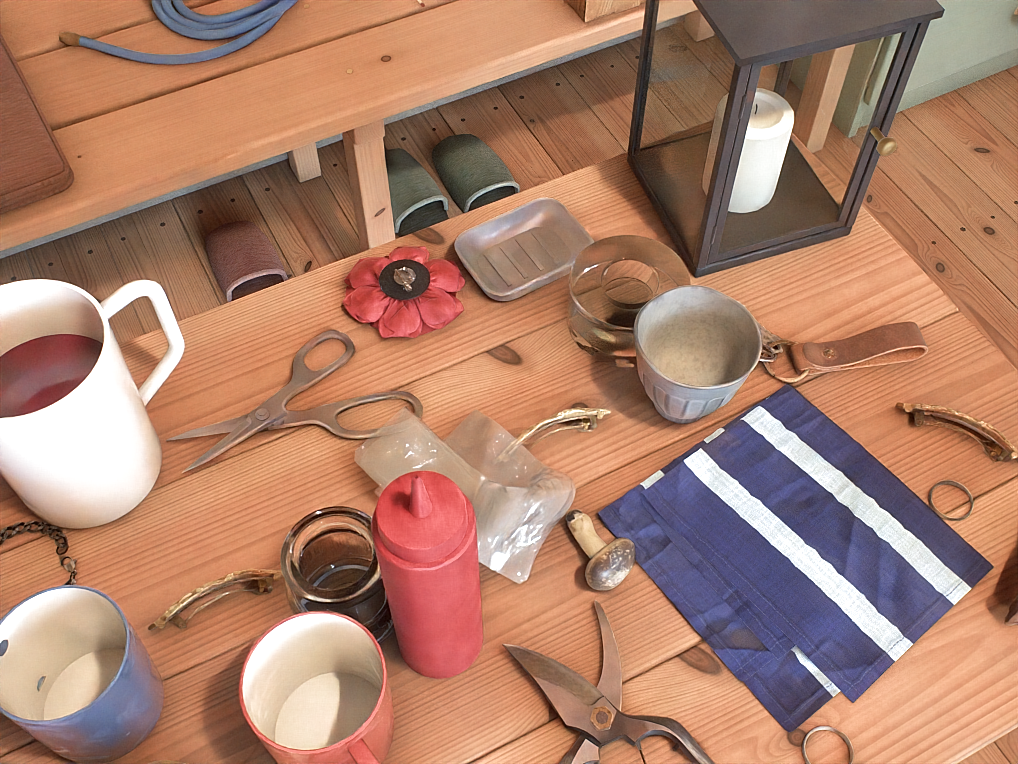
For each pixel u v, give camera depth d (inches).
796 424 31.70
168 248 69.84
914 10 28.54
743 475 30.80
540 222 36.01
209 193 72.51
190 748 26.71
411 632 25.42
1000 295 68.01
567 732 26.97
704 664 27.94
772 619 28.43
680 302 30.91
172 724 27.03
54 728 23.70
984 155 74.78
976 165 74.25
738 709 27.30
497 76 53.85
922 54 70.87
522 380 32.77
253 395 32.43
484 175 69.91
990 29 72.44
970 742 26.87
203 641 28.22
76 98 51.59
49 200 47.97
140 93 51.82
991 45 73.95
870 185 73.18
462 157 71.36
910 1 28.48
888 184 73.23
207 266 69.02
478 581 25.05
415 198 68.77
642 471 31.06
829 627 28.34
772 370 33.01
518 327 33.87
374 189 57.40
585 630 28.43
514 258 35.20
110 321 66.60
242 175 73.44
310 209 71.76
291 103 51.47
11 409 27.76
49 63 52.95
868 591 28.89
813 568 29.24
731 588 28.95
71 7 55.30
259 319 33.99
